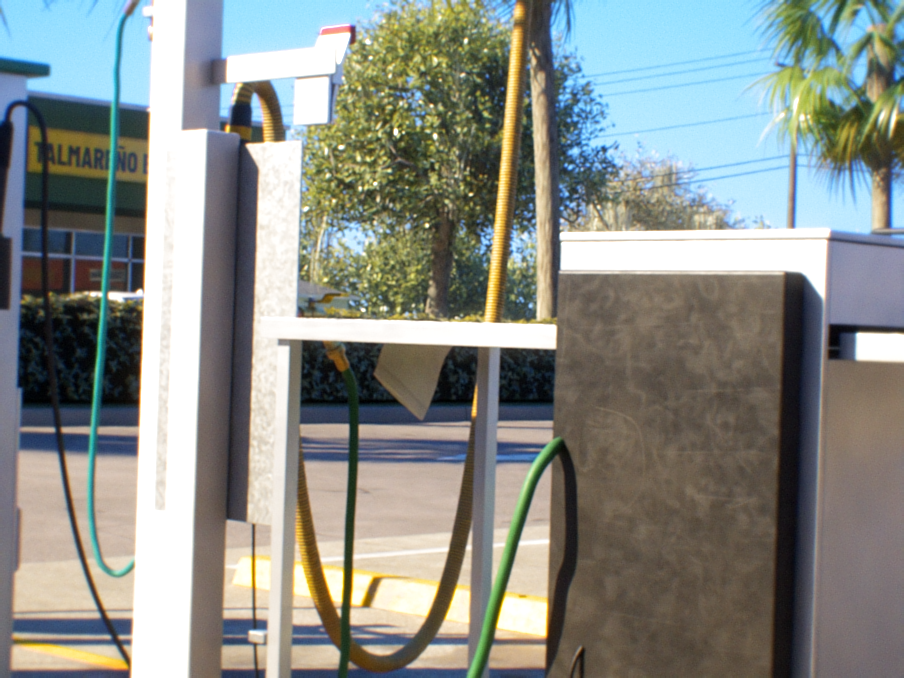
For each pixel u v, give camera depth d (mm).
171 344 3543
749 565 2552
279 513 3309
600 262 2787
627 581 2685
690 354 2623
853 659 2609
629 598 2682
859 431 2605
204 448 3505
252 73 3828
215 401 3520
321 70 3697
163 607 3540
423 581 6632
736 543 2566
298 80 3751
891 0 34906
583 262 2808
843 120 32589
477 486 3681
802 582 2550
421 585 6561
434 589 6516
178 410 3524
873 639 2644
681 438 2630
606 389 2717
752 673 2545
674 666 2629
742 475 2562
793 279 2536
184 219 3525
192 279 3506
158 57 3911
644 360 2674
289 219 3456
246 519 3515
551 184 27058
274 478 3319
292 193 3452
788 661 2550
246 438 3520
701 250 2669
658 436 2655
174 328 3537
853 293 2586
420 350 3624
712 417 2596
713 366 2597
